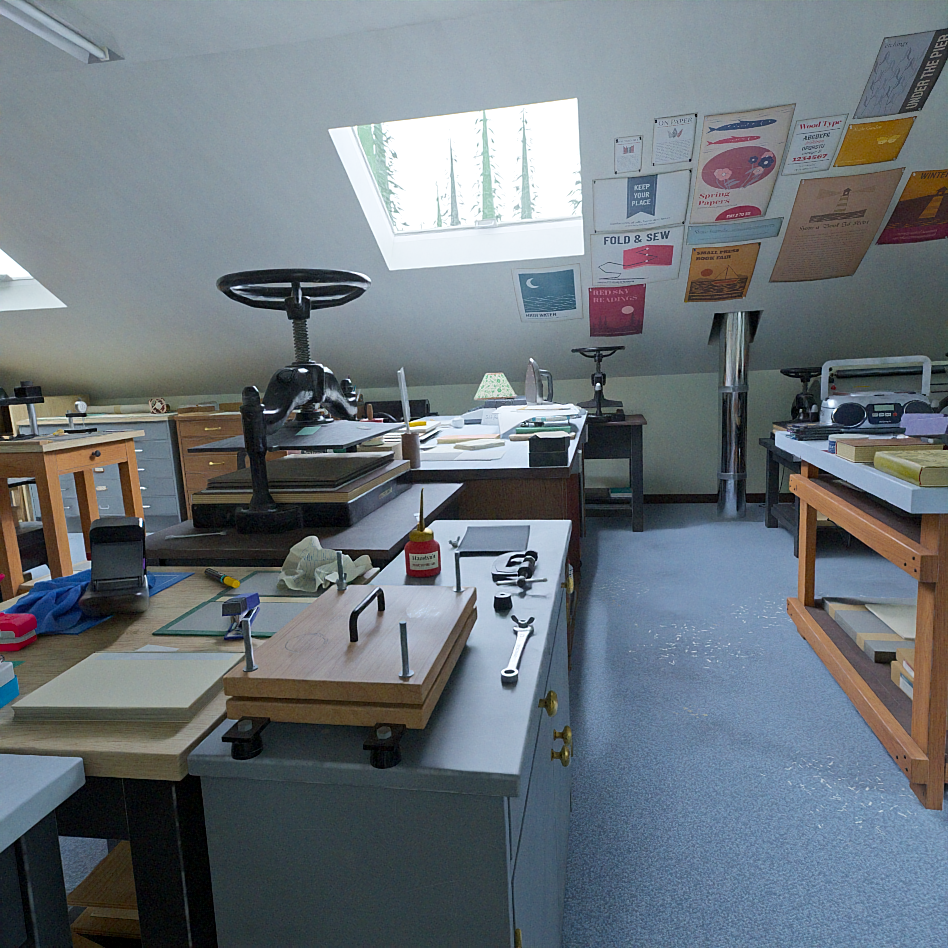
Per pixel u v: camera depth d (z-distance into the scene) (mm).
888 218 3630
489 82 3049
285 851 722
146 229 4048
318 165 3526
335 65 3027
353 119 3265
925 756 1679
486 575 1237
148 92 3221
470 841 678
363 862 706
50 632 1063
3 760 715
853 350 4697
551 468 2092
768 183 3439
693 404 5107
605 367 5063
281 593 1187
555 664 1286
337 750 693
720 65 2923
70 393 5987
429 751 682
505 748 680
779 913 1407
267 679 708
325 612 892
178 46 2954
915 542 1692
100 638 1033
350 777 668
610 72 2975
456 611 870
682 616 2977
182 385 5724
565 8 2748
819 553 3802
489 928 691
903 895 1446
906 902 1428
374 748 652
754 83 2988
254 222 3929
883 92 2992
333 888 718
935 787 1687
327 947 732
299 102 3204
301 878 724
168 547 1486
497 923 688
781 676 2397
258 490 1564
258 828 723
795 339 4619
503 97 3110
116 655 916
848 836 1616
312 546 1258
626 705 2241
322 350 5095
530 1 2711
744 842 1605
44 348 5338
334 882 717
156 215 3937
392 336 4869
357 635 791
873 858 1547
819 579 3377
